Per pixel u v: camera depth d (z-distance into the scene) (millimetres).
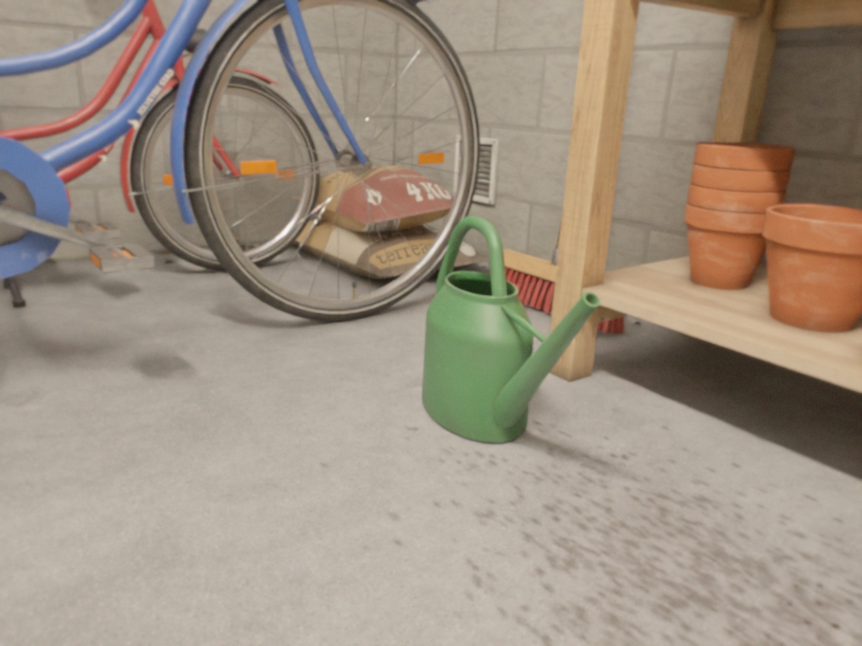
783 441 1040
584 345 1212
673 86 1509
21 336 1332
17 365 1199
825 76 1262
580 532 801
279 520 800
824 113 1273
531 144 1884
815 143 1293
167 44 1121
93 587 686
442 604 680
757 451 1006
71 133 1814
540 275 1589
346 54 2215
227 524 790
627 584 719
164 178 1684
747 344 937
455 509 835
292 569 721
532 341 983
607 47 1039
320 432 1007
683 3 1126
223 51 1174
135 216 1967
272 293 1359
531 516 827
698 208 1161
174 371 1199
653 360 1340
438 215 1888
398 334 1425
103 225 1498
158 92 1129
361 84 2275
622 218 1676
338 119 1295
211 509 816
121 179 1627
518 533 794
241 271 1305
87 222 1528
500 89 1948
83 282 1696
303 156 1882
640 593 707
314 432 1007
